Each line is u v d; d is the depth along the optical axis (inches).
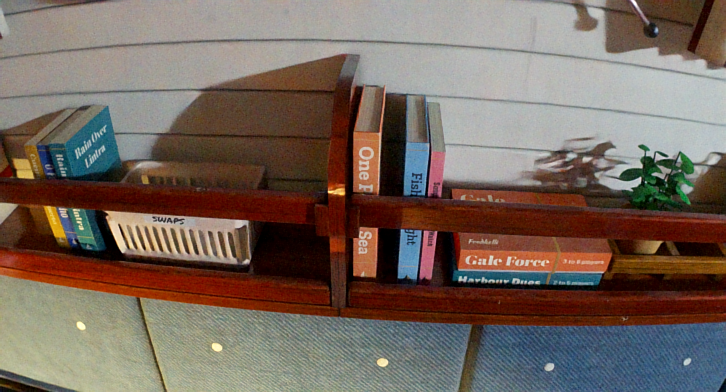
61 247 28.89
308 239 30.26
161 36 26.36
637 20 23.54
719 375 33.67
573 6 23.69
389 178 30.36
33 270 26.69
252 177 30.13
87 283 26.63
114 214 26.16
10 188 23.70
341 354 34.50
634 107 26.30
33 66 27.66
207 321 34.23
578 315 24.91
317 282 25.16
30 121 29.98
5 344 38.78
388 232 30.92
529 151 28.63
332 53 26.36
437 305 24.99
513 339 32.82
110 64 27.43
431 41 25.57
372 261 25.87
